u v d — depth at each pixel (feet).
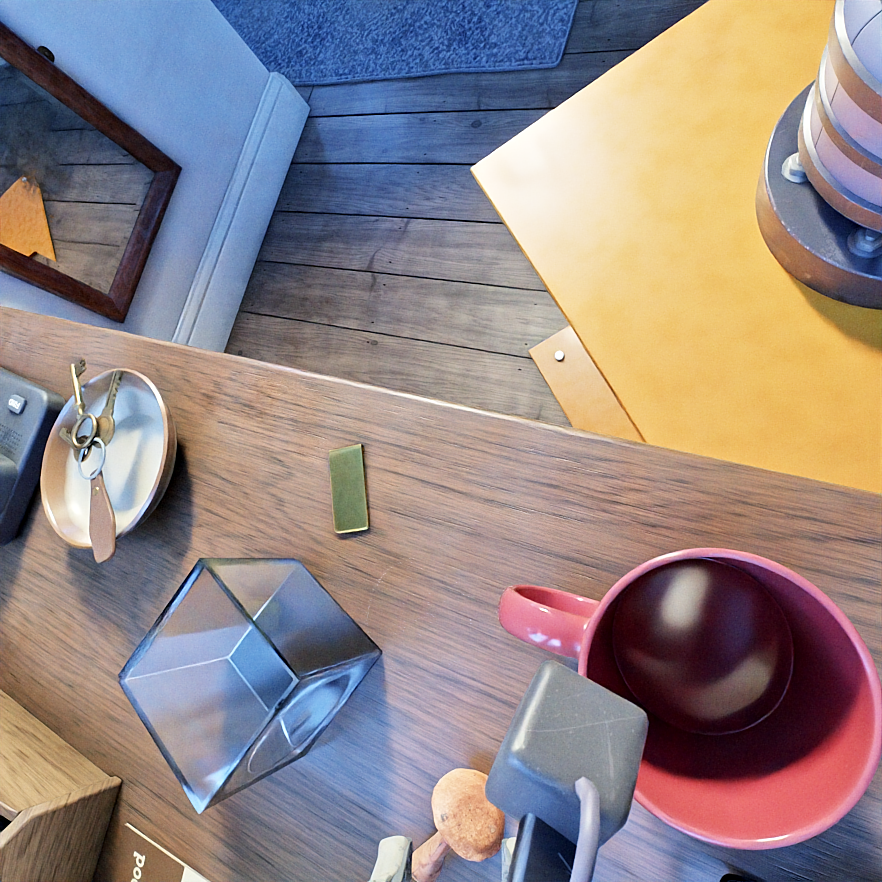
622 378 1.514
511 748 0.315
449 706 0.893
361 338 4.358
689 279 1.506
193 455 1.225
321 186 4.903
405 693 0.925
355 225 4.649
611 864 0.758
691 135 1.596
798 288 1.396
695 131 1.594
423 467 1.007
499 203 1.789
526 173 1.777
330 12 5.390
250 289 4.944
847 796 0.443
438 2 4.868
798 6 1.561
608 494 0.876
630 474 0.870
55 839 0.979
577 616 0.603
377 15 5.126
